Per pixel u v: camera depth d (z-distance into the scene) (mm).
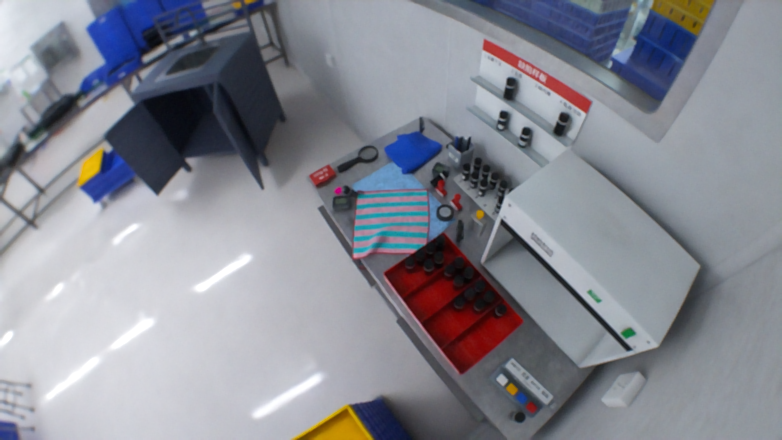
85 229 1848
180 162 2082
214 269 1732
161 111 1842
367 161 1216
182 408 1202
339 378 1411
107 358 1269
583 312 848
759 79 329
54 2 1867
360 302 1659
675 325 619
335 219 1064
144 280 1638
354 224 1049
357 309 1635
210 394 1281
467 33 914
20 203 2004
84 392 1082
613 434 457
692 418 303
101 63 3087
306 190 2110
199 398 1256
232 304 1607
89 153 2470
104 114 2954
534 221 621
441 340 828
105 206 2006
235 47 1691
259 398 1309
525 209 637
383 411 1133
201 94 2221
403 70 1367
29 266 1536
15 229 1764
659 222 685
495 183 1106
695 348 454
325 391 1366
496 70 904
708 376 349
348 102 2277
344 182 1160
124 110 2937
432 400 1359
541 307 864
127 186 2145
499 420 696
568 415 721
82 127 2838
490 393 741
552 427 728
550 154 913
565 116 759
